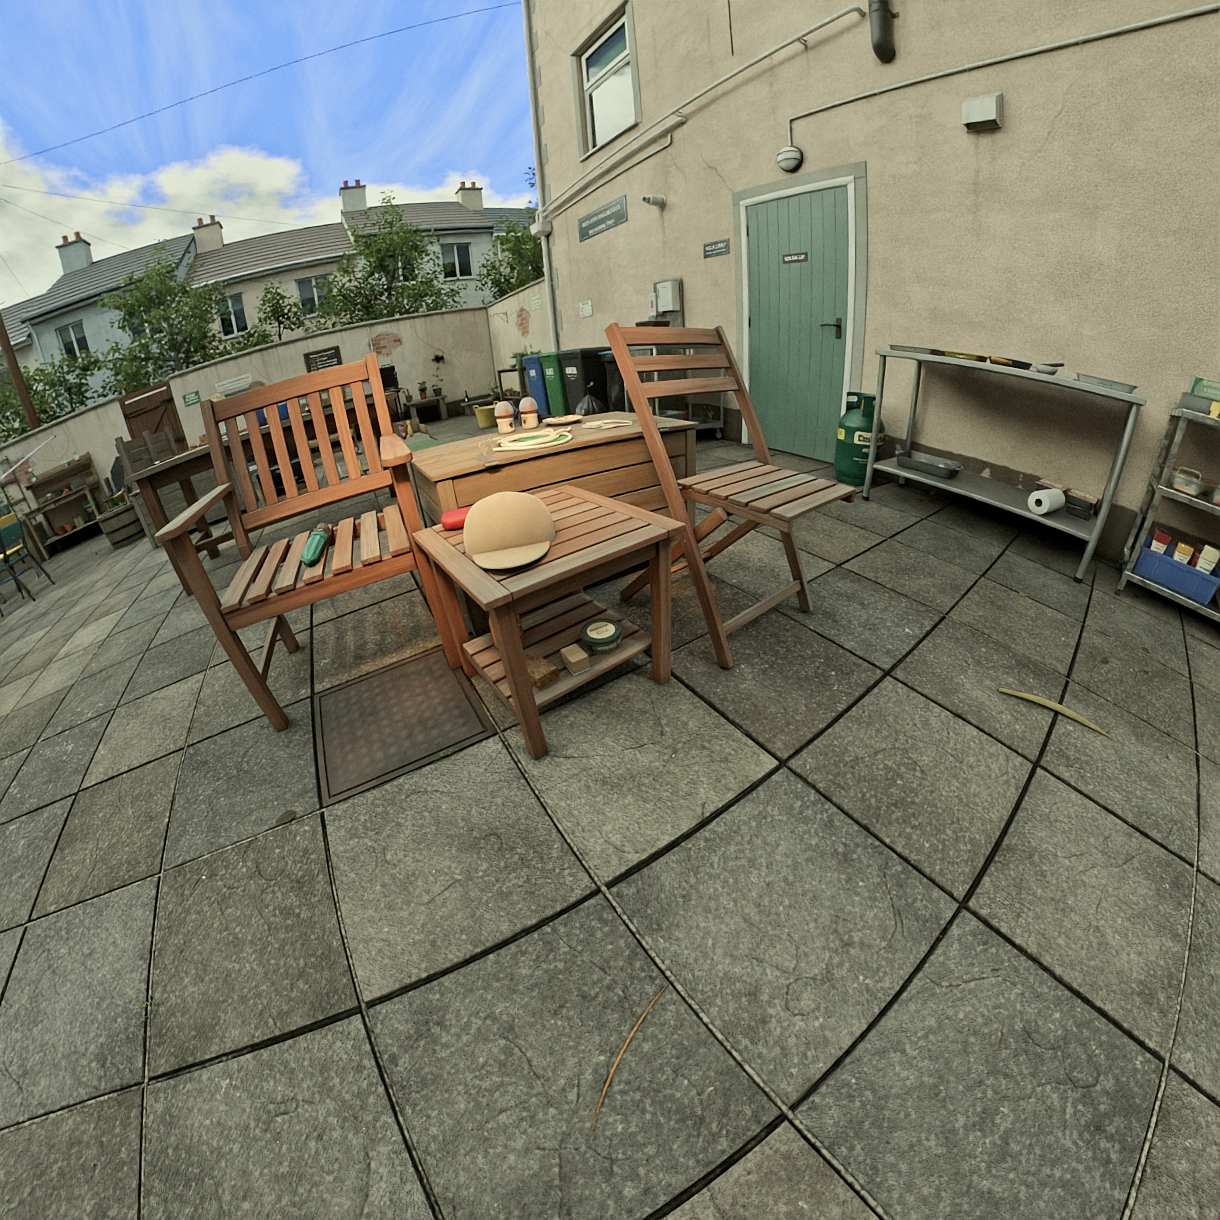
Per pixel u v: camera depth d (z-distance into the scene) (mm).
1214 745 616
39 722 1017
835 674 1121
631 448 1399
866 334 2336
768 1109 367
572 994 541
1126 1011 305
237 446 1066
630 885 703
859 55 1296
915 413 2251
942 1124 290
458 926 637
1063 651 1063
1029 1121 250
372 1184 274
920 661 1127
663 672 1127
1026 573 1503
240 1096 331
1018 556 1640
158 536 669
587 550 838
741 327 3126
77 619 1864
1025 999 391
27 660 1451
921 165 1482
